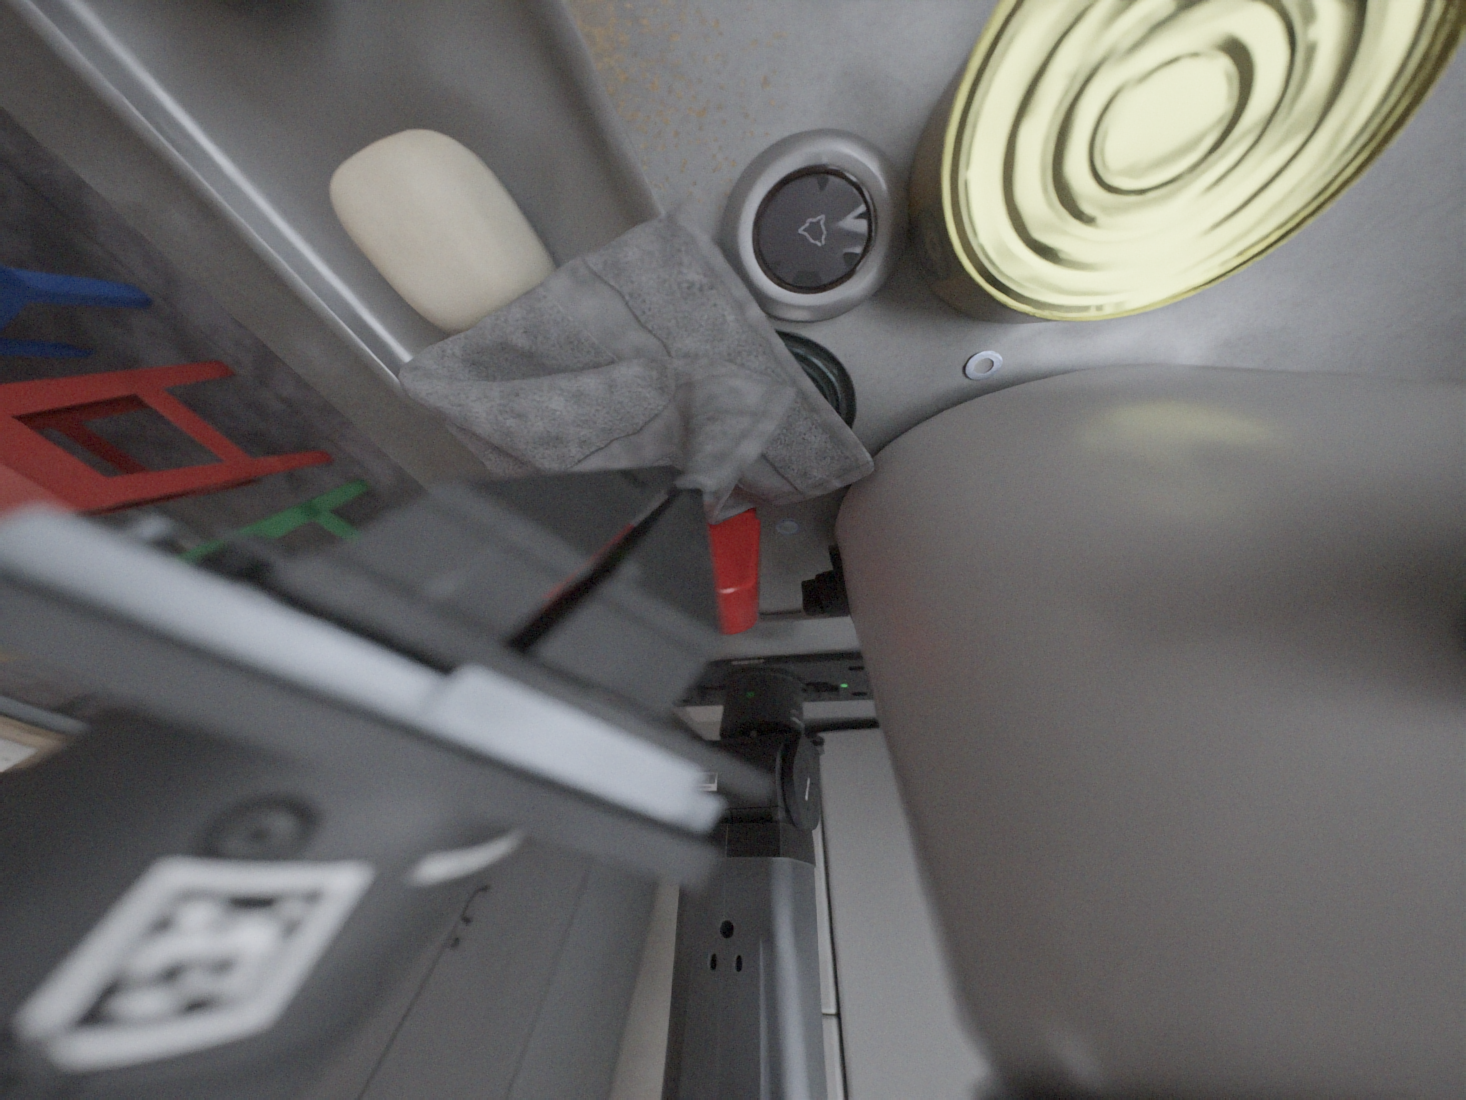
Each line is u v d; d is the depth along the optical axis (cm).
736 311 15.4
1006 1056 5.7
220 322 90.8
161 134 14.5
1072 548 8.3
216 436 92.9
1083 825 5.5
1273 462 7.5
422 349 20.1
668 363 15.5
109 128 15.8
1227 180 12.0
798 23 13.0
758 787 6.7
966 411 17.0
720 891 19.8
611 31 13.4
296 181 16.2
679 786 6.1
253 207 16.4
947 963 7.4
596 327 15.8
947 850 7.6
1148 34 10.3
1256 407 9.4
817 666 32.9
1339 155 11.4
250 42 13.8
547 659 6.0
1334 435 7.6
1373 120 10.9
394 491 118.8
